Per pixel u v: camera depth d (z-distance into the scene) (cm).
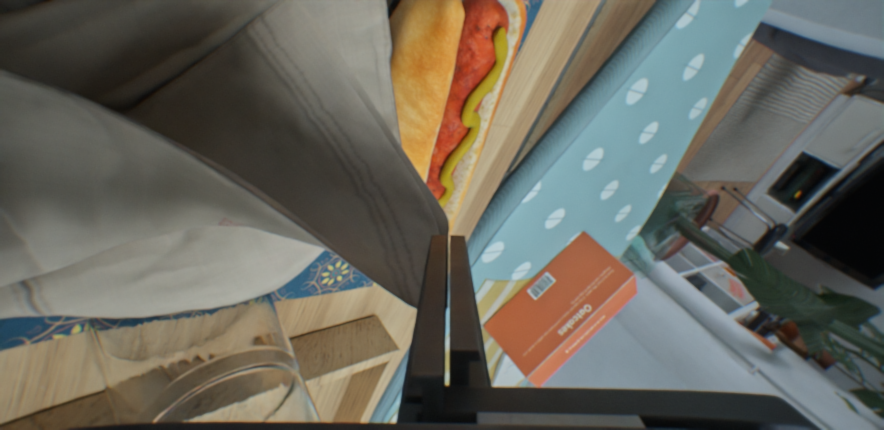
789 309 213.2
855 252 427.4
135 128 12.7
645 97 48.2
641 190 62.2
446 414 7.3
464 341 8.2
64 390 25.4
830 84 392.5
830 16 124.1
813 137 434.2
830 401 263.0
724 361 168.9
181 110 18.4
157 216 17.7
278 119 19.8
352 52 20.2
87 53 14.8
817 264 473.8
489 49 20.7
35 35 14.1
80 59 14.8
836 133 424.9
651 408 7.4
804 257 479.7
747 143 372.1
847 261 429.2
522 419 7.1
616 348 161.8
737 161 385.9
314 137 19.9
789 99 362.6
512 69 29.9
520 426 6.4
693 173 345.0
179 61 17.0
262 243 21.9
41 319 22.2
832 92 408.6
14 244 16.7
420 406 12.7
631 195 61.3
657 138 55.6
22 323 21.9
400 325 41.0
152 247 20.4
